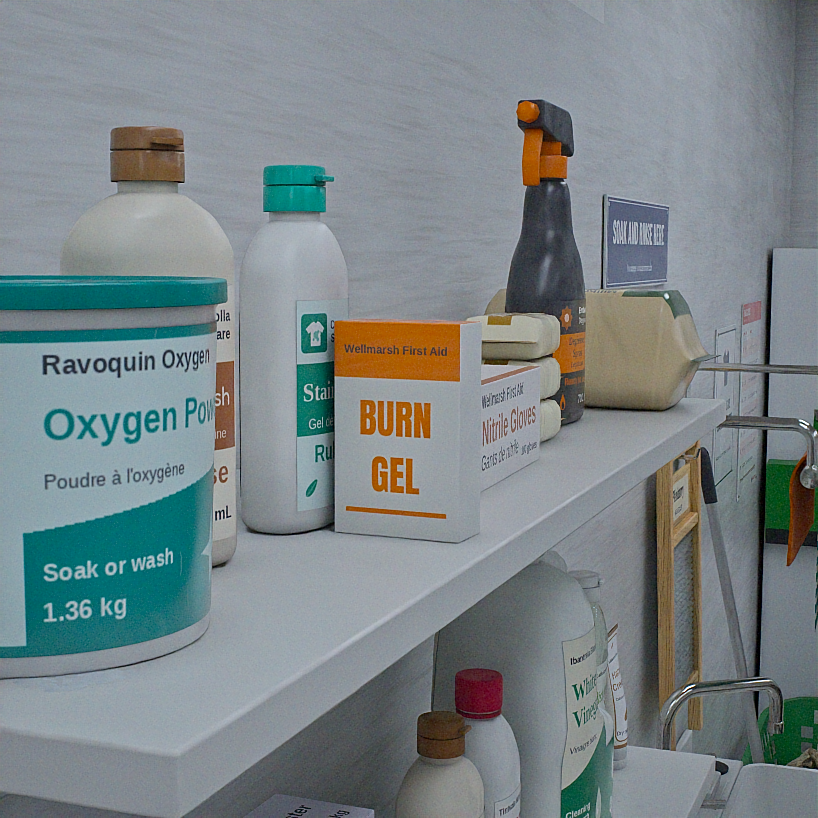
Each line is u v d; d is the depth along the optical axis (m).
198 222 0.640
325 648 0.530
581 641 1.145
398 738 1.293
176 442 0.512
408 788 0.964
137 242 0.619
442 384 0.716
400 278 1.250
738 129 3.151
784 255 3.718
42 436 0.479
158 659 0.515
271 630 0.555
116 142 0.633
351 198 1.141
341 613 0.582
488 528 0.762
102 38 0.800
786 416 3.757
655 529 2.420
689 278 2.633
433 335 0.716
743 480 3.437
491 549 0.710
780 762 3.696
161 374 0.502
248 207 0.975
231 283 0.657
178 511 0.517
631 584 2.250
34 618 0.486
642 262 2.194
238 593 0.615
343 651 0.534
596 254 1.935
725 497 3.193
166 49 0.865
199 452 0.528
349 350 0.735
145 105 0.845
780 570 3.802
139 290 0.486
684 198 2.551
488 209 1.478
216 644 0.535
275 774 1.052
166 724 0.444
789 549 1.791
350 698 1.182
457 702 1.072
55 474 0.482
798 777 2.705
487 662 1.143
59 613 0.489
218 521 0.656
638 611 2.312
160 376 0.502
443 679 1.165
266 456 0.734
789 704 3.726
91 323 0.481
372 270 1.189
